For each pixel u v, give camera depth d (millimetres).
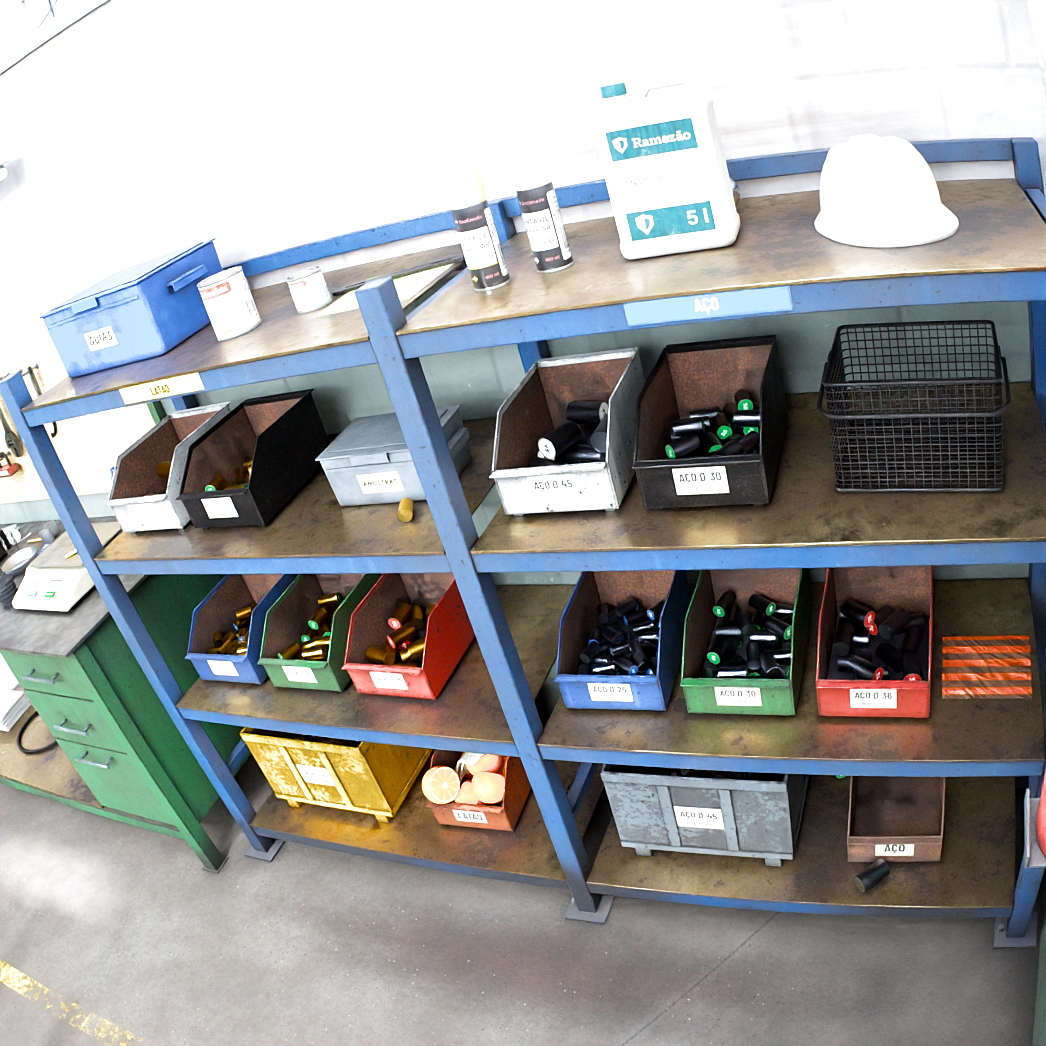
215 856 2637
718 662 1827
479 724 1981
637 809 2041
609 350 1801
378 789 2380
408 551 1706
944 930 1818
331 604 2442
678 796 1966
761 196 1622
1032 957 1655
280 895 2501
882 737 1613
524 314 1340
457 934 2240
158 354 1853
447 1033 1980
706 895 1982
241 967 2291
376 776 2371
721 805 1928
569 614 1958
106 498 2887
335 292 1803
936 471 1444
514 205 1795
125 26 1859
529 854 2239
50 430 2768
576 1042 1877
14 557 2815
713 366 1714
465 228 1451
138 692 2420
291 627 2361
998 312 1568
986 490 1348
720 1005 1858
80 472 2824
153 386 1711
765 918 2026
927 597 1811
